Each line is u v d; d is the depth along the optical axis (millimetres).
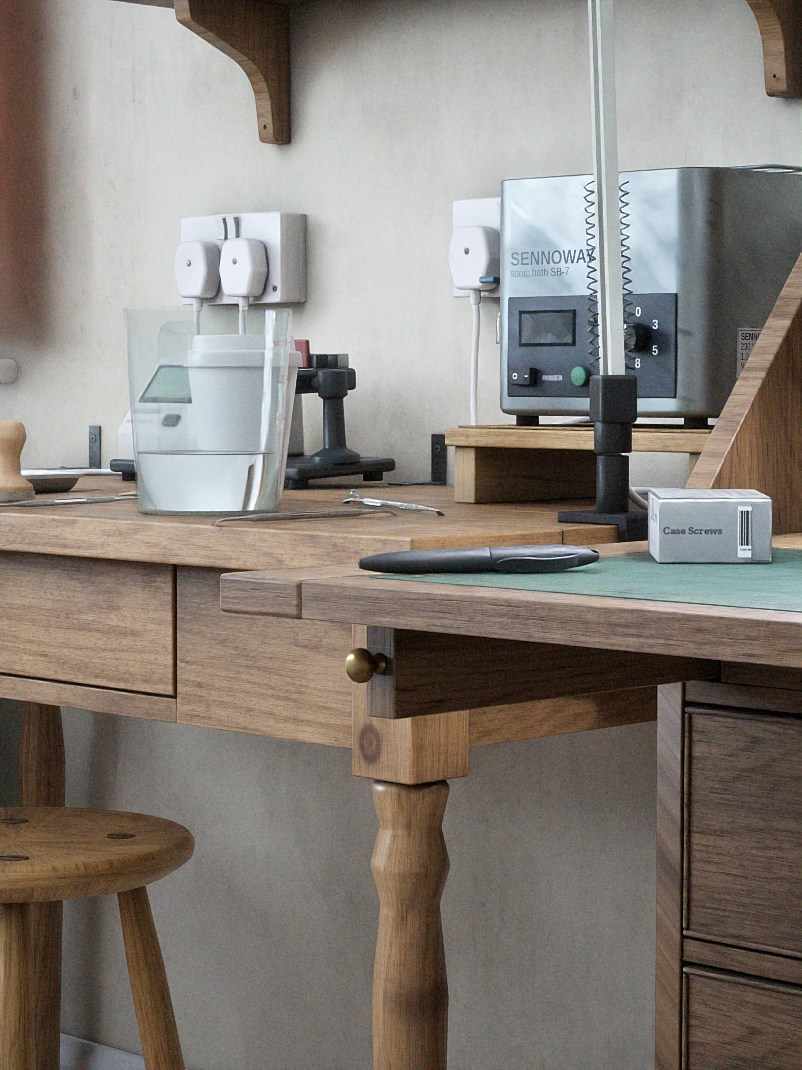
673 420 2178
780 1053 1526
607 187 1739
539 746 2300
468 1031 2377
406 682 1362
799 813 1509
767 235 1900
